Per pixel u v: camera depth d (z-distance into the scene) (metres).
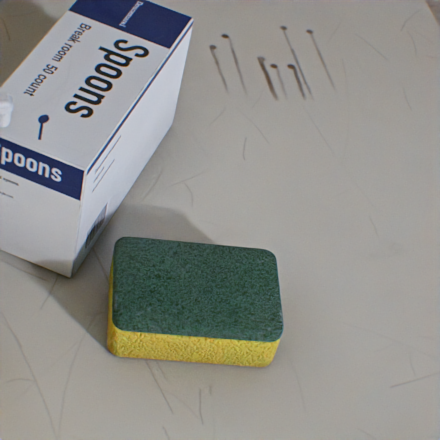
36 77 0.653
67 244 0.654
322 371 0.661
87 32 0.690
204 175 0.755
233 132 0.790
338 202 0.761
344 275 0.717
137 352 0.637
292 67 0.852
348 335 0.683
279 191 0.758
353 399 0.651
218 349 0.638
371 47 0.889
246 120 0.802
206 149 0.773
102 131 0.632
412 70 0.879
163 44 0.696
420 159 0.808
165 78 0.708
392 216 0.762
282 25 0.888
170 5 0.878
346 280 0.714
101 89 0.656
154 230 0.713
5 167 0.630
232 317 0.634
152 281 0.641
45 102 0.640
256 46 0.863
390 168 0.795
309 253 0.724
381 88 0.856
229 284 0.651
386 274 0.724
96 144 0.624
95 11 0.706
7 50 0.806
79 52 0.676
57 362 0.631
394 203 0.771
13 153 0.621
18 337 0.638
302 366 0.661
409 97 0.855
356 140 0.809
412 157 0.807
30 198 0.639
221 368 0.649
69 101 0.644
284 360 0.661
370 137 0.814
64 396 0.616
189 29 0.720
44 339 0.640
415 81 0.870
